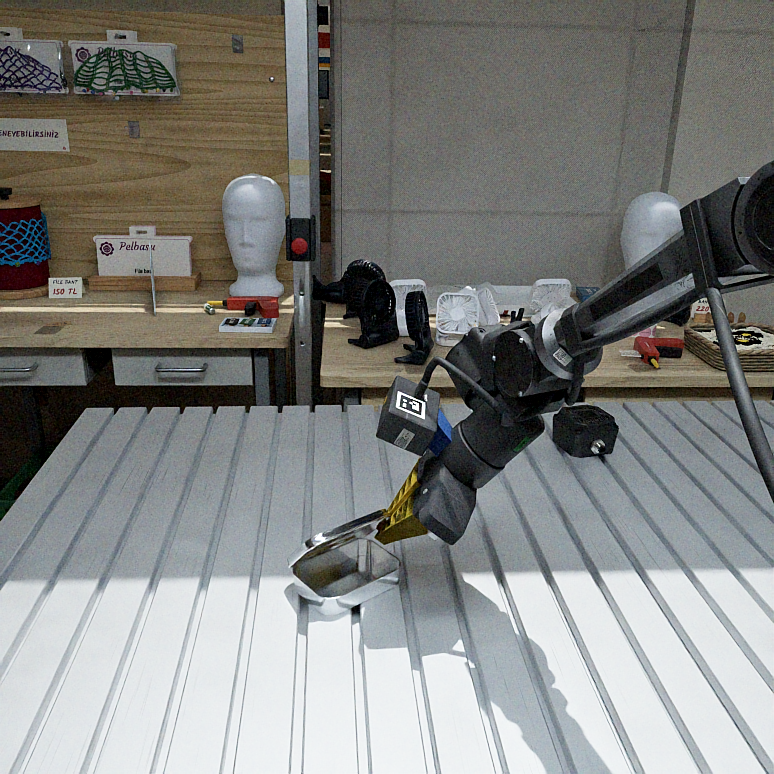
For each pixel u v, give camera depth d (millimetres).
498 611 724
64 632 682
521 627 707
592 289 2063
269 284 1871
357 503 908
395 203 2082
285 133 1906
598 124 2041
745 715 608
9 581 750
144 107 1865
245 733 580
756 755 586
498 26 1938
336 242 2108
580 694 626
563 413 1055
